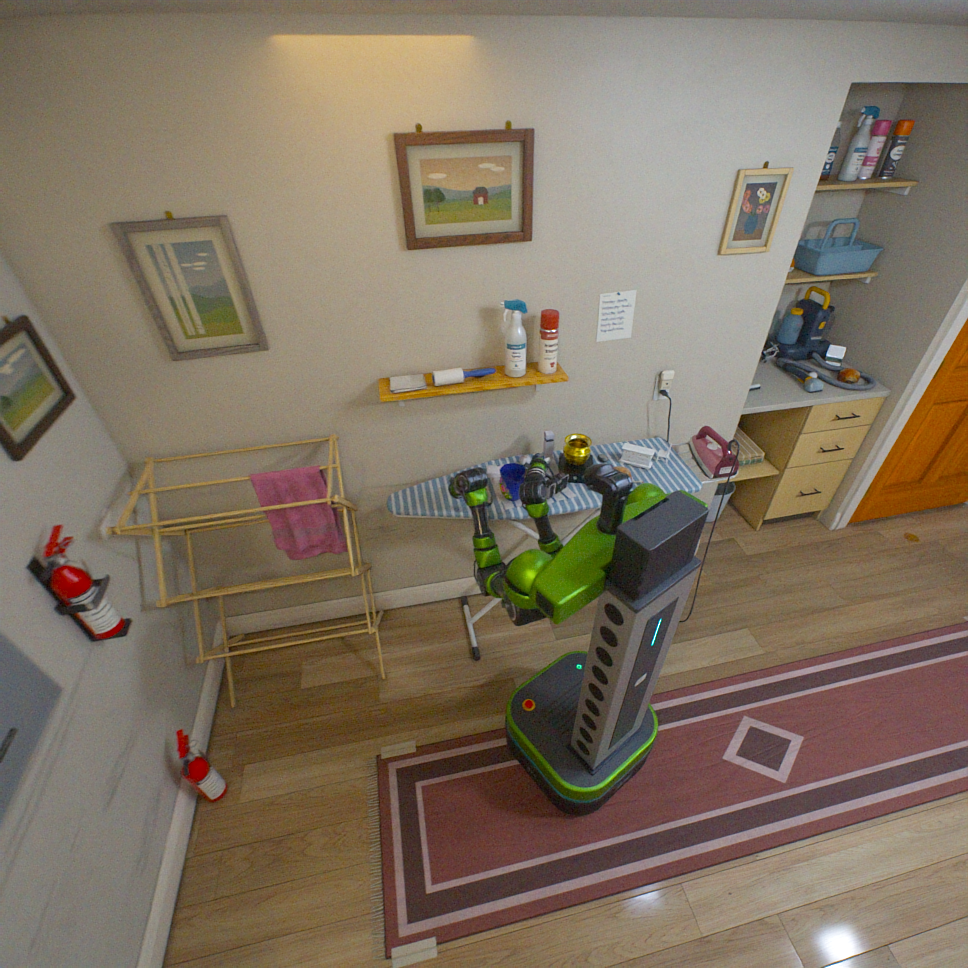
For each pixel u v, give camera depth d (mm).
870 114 2126
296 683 2330
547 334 1777
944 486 3071
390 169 1461
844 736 2109
